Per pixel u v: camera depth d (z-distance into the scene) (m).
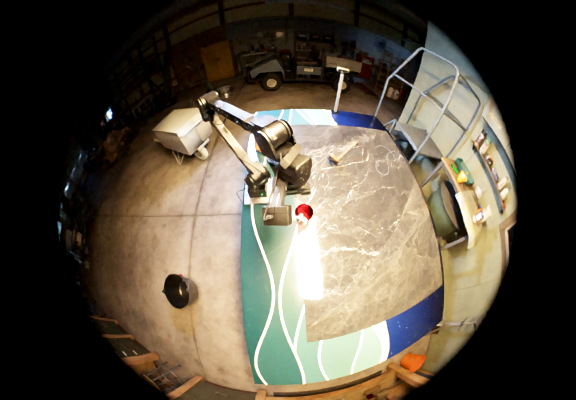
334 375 0.300
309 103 2.552
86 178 2.483
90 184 2.088
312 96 2.740
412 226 0.653
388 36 2.084
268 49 3.155
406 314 0.420
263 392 0.468
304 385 0.565
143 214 1.468
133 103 3.472
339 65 2.263
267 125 0.314
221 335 0.881
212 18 1.646
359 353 0.359
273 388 0.541
